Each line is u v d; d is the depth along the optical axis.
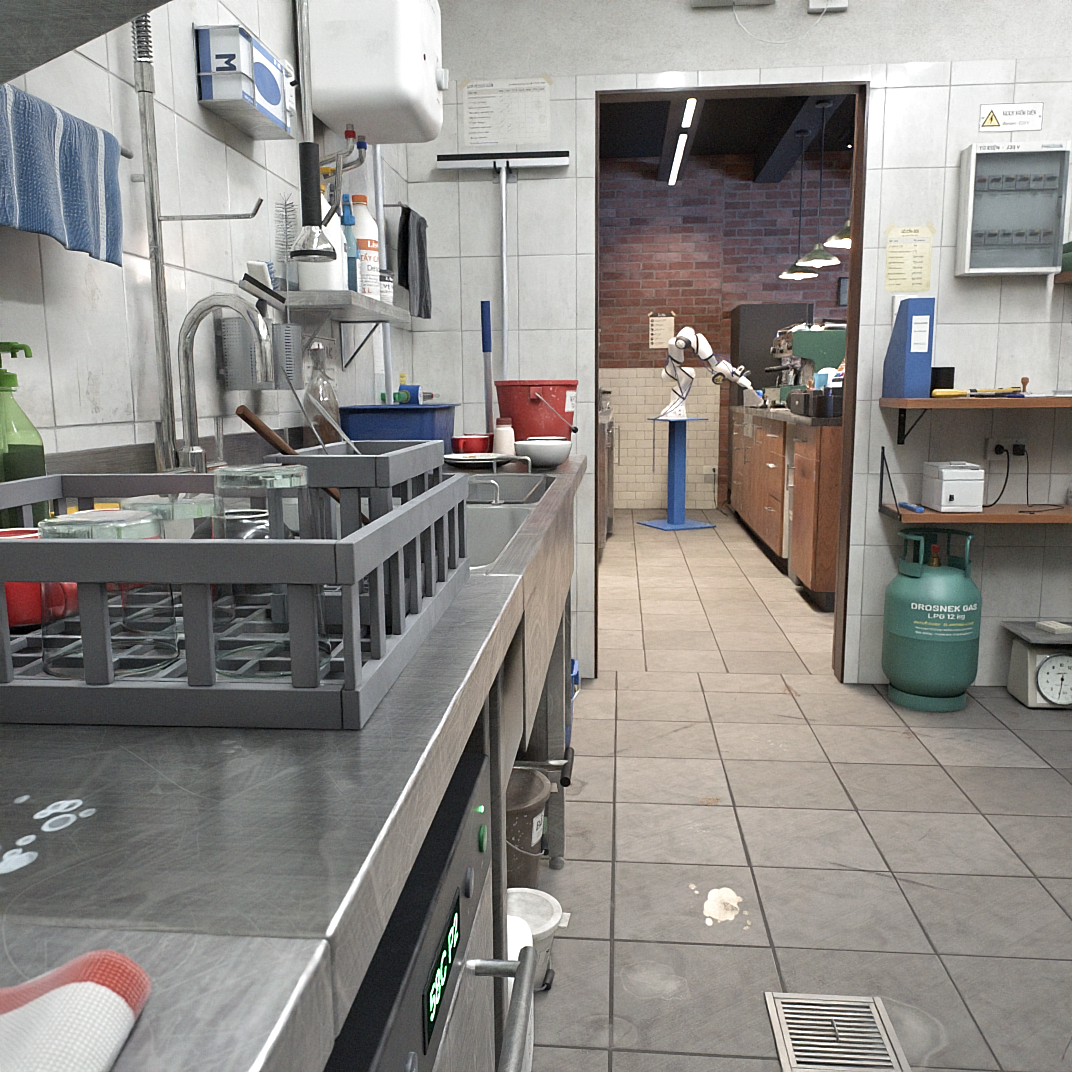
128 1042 0.254
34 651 0.643
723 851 2.149
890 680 3.139
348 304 1.986
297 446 2.081
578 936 1.819
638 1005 1.613
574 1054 1.494
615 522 7.487
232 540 0.481
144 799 0.407
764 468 5.856
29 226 1.039
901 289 3.129
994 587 3.257
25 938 0.303
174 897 0.327
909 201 3.087
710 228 7.910
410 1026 0.510
